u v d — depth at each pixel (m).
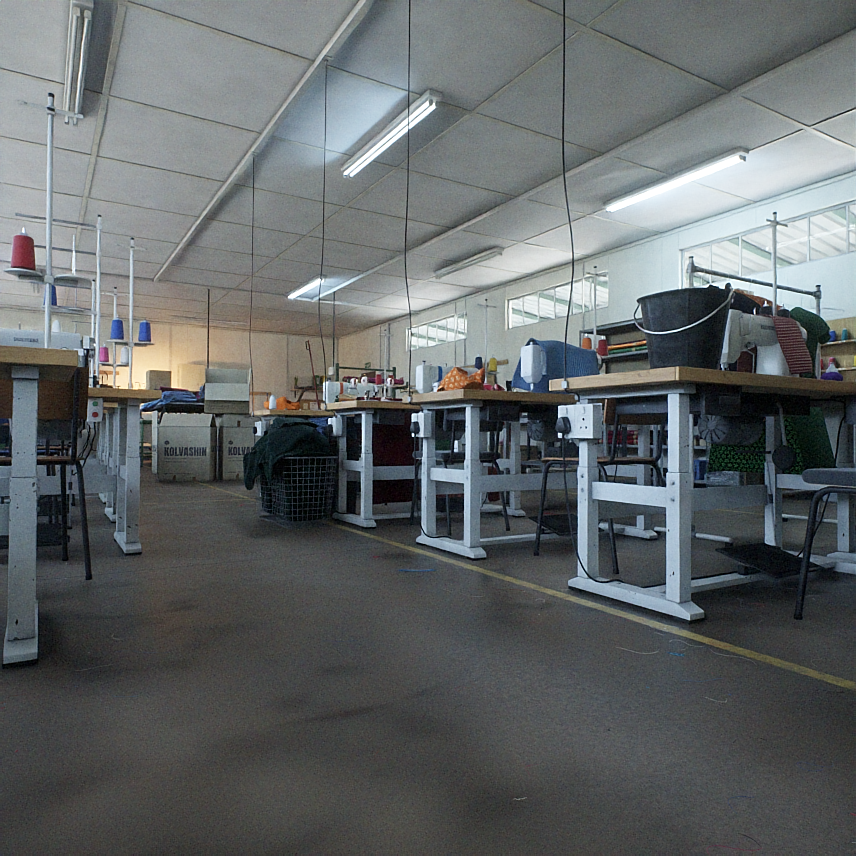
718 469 3.794
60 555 2.916
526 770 1.061
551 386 2.312
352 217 7.301
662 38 3.997
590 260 8.816
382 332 14.165
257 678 1.457
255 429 5.561
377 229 7.720
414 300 11.752
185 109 4.903
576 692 1.388
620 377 2.036
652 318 2.147
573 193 6.542
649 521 3.479
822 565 2.565
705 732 1.204
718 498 2.695
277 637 1.752
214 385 7.767
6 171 6.089
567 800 0.976
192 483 7.247
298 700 1.337
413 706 1.311
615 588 2.140
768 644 1.719
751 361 2.619
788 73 4.286
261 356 15.258
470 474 2.882
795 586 2.394
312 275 9.960
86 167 5.983
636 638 1.763
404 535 3.556
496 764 1.082
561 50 4.125
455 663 1.560
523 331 10.021
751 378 2.029
